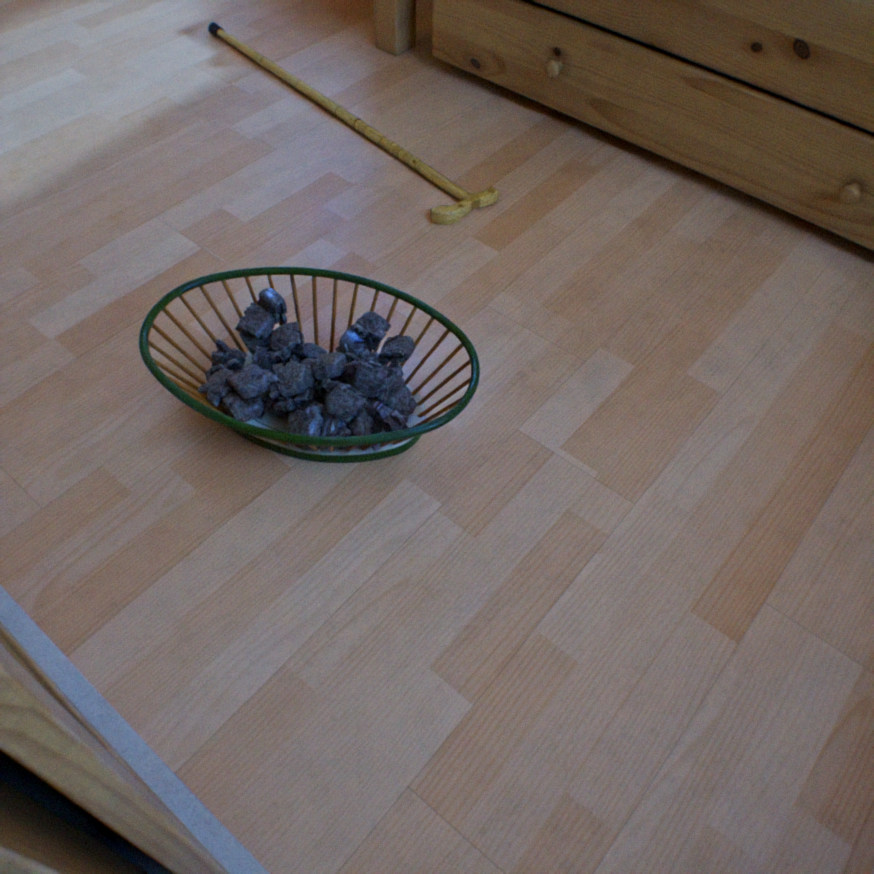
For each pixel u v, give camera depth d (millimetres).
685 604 944
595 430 1109
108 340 1190
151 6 1906
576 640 911
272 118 1595
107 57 1740
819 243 1394
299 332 1100
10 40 1779
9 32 1803
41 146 1512
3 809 329
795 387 1173
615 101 1483
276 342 1086
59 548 966
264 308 1116
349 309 1251
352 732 838
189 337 1098
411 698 863
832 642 918
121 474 1037
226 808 787
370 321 1089
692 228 1409
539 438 1097
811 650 912
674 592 954
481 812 792
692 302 1285
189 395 966
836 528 1018
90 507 1004
